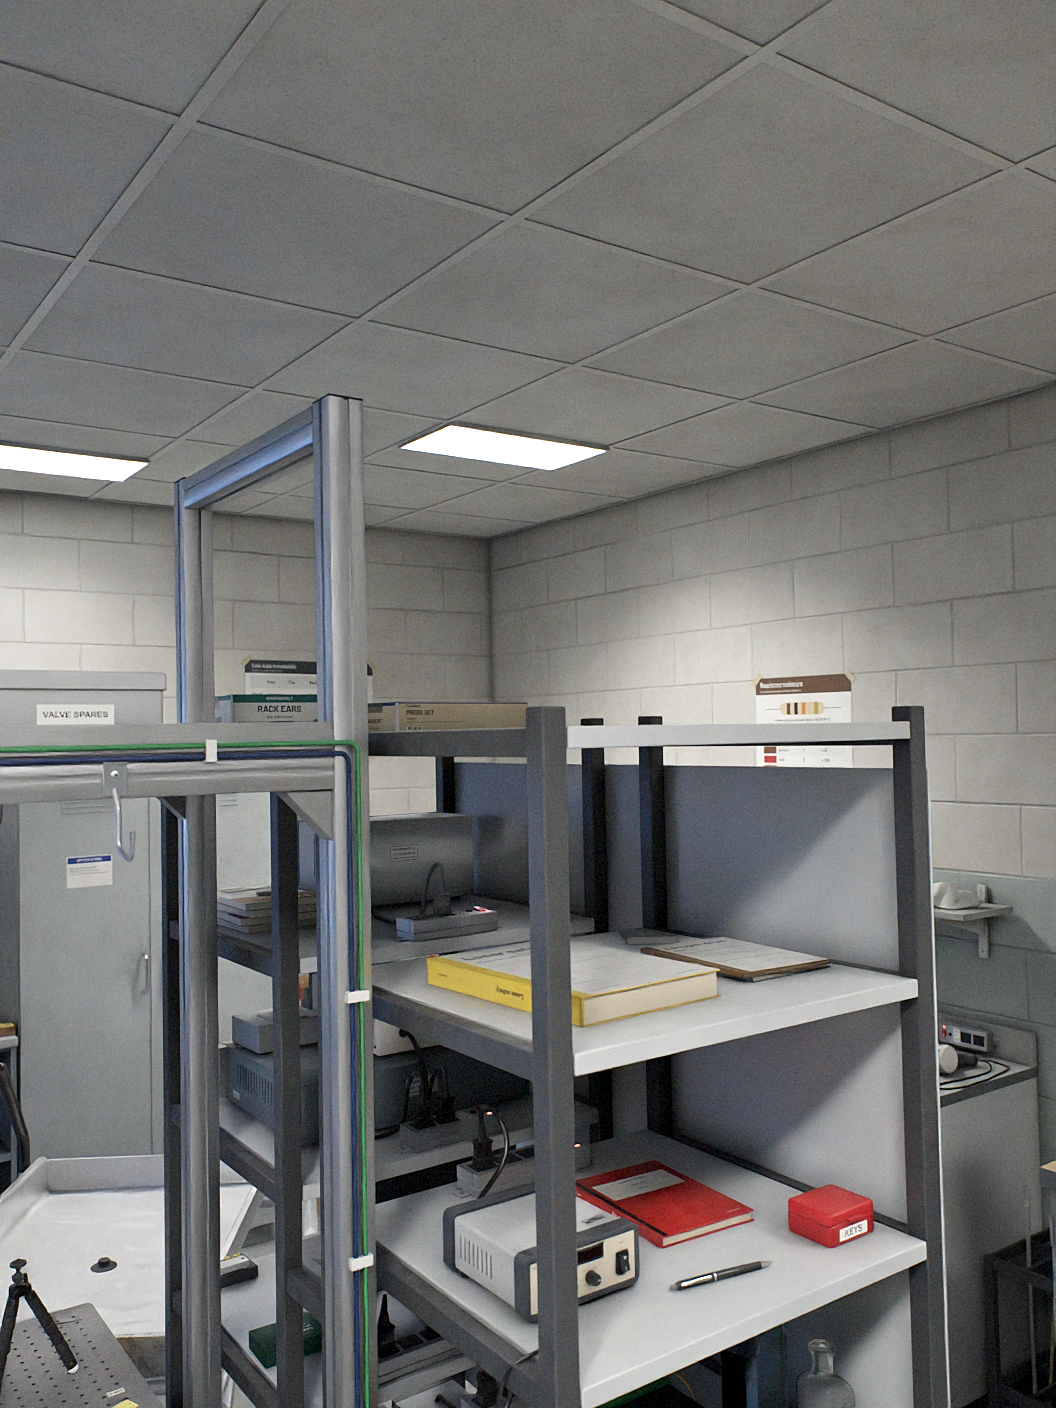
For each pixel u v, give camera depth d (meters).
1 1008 4.050
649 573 4.596
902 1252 1.403
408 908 2.118
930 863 1.461
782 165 1.949
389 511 4.832
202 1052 1.743
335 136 1.826
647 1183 1.591
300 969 1.654
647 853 1.853
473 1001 1.363
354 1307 1.317
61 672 1.231
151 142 1.836
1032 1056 3.247
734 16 1.543
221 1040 4.206
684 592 4.431
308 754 1.305
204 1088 1.743
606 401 3.300
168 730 1.219
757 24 1.562
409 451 3.829
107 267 2.303
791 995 1.363
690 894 1.816
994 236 2.250
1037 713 3.258
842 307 2.607
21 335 2.674
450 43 1.589
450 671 5.384
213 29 1.549
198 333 2.690
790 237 2.232
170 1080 2.031
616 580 4.762
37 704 1.218
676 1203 1.522
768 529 4.080
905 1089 1.455
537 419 3.473
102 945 3.977
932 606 3.535
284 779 1.294
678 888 1.838
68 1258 2.621
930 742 3.541
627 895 1.940
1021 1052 3.273
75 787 1.165
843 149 1.900
